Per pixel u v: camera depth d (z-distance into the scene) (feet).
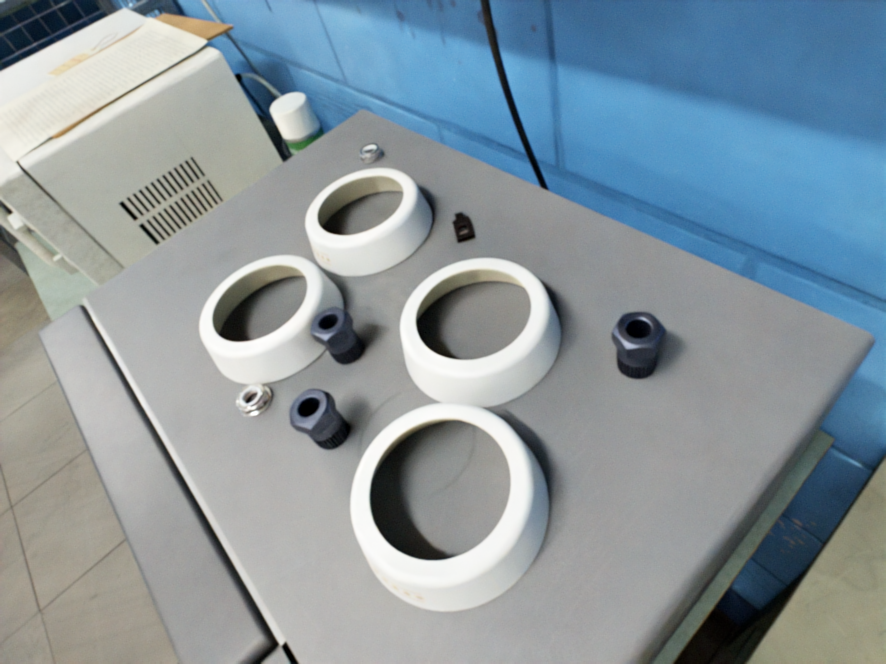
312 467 0.959
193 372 1.173
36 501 5.319
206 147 2.581
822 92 1.034
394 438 0.857
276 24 2.682
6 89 2.796
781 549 2.362
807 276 1.343
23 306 7.462
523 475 0.771
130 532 0.970
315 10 2.298
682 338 0.949
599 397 0.916
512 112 1.470
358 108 2.610
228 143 2.641
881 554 1.308
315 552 0.862
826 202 1.173
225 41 3.417
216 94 2.496
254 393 1.096
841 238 1.202
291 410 0.913
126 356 1.255
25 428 5.981
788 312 0.933
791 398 0.840
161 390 1.161
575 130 1.600
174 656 4.102
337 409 1.025
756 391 0.860
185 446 1.053
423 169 1.446
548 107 1.623
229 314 1.259
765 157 1.209
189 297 1.337
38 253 2.700
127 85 2.387
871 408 1.464
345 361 1.075
